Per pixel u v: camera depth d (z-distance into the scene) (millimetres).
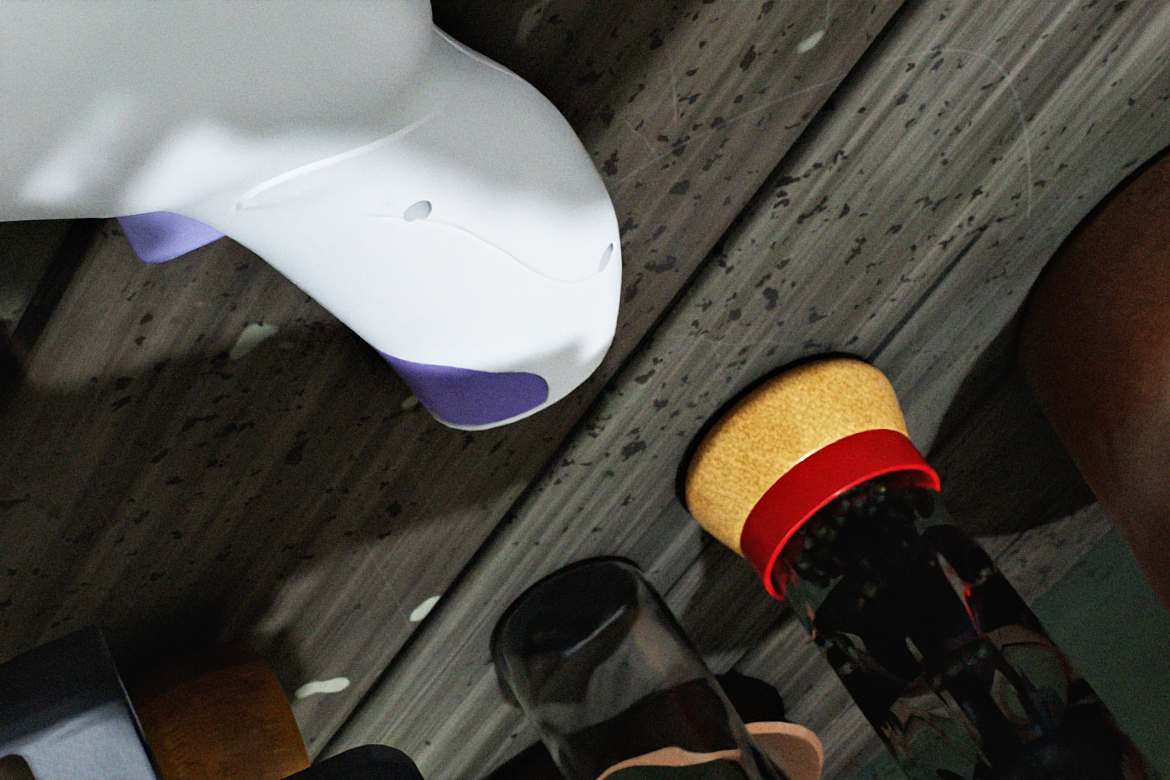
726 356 353
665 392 352
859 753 565
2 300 250
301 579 338
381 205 226
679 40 277
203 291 268
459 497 344
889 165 331
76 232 256
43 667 167
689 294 334
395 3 187
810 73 299
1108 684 527
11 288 249
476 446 334
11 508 283
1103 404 374
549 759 441
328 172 213
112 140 184
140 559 310
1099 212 377
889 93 314
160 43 176
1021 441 449
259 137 195
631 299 322
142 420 283
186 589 323
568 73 271
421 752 417
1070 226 380
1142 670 519
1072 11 323
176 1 172
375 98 199
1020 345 402
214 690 311
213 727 305
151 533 306
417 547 350
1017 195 361
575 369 288
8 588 298
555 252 256
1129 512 374
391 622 366
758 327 351
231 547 320
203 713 307
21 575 297
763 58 290
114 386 274
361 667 374
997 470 455
